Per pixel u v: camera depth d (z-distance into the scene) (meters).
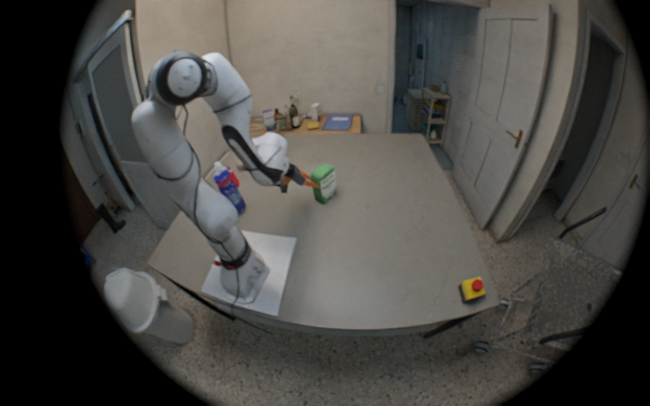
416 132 3.525
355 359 0.777
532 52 0.930
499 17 1.179
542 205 1.725
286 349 0.805
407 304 0.486
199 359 0.516
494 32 1.319
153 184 1.124
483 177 1.706
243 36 1.606
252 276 0.503
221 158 1.663
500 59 1.323
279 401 0.427
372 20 1.572
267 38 1.636
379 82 1.867
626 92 0.537
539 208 1.698
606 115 0.822
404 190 0.965
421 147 1.322
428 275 0.569
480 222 1.662
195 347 0.591
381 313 0.467
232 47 1.652
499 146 1.442
